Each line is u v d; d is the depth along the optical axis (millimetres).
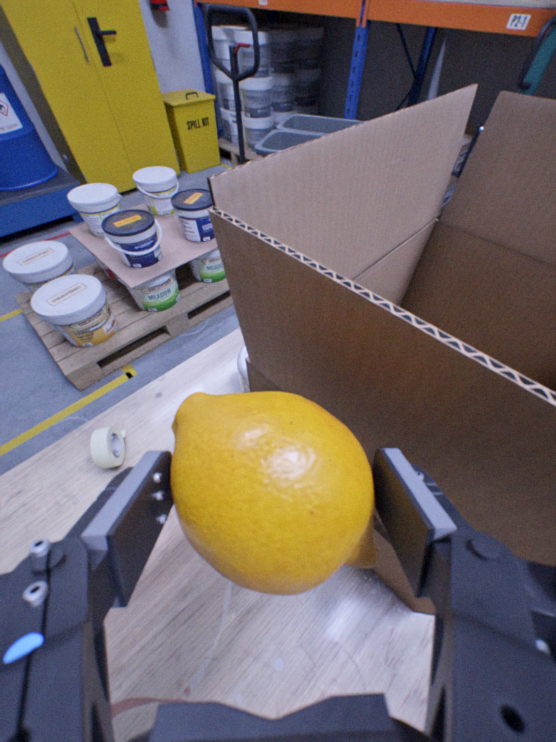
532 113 276
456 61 2453
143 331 1569
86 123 2328
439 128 266
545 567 63
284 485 77
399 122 220
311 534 76
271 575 77
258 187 159
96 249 1574
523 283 349
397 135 226
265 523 75
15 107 2002
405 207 296
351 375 131
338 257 252
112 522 67
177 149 3054
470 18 1558
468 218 351
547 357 377
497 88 2371
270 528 75
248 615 318
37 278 1484
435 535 68
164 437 438
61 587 52
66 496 386
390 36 2666
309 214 200
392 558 262
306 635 309
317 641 307
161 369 1599
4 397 1475
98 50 2145
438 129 266
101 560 63
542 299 344
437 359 89
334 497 80
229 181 145
